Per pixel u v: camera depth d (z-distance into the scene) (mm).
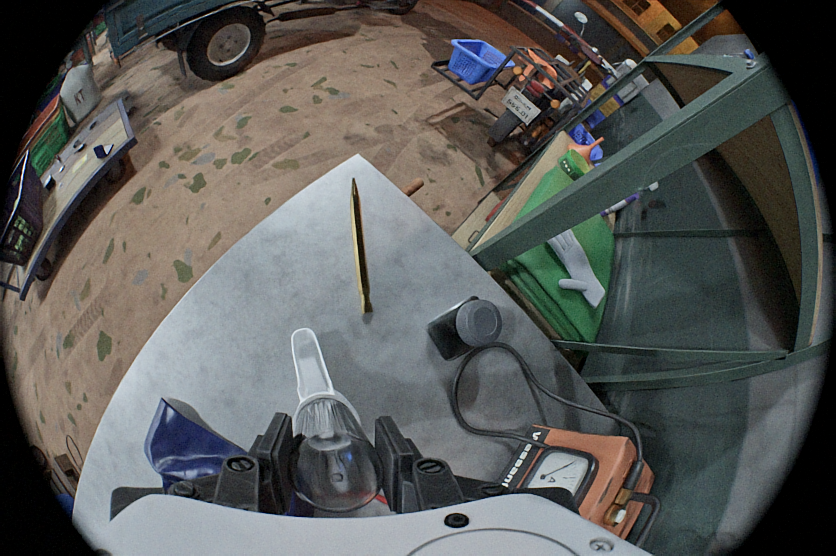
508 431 242
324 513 158
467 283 269
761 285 166
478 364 250
